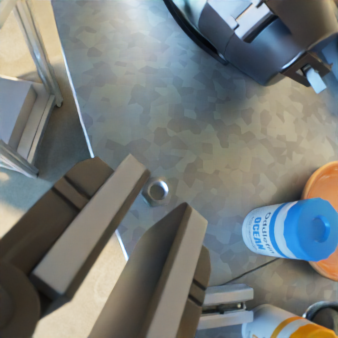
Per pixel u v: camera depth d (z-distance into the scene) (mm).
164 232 63
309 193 332
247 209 322
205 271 60
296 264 320
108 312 54
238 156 333
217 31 275
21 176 1122
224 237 310
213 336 284
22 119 973
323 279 323
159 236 64
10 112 922
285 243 234
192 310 51
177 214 65
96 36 331
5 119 913
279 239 238
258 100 356
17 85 946
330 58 394
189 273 51
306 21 224
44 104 1053
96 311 1069
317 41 230
